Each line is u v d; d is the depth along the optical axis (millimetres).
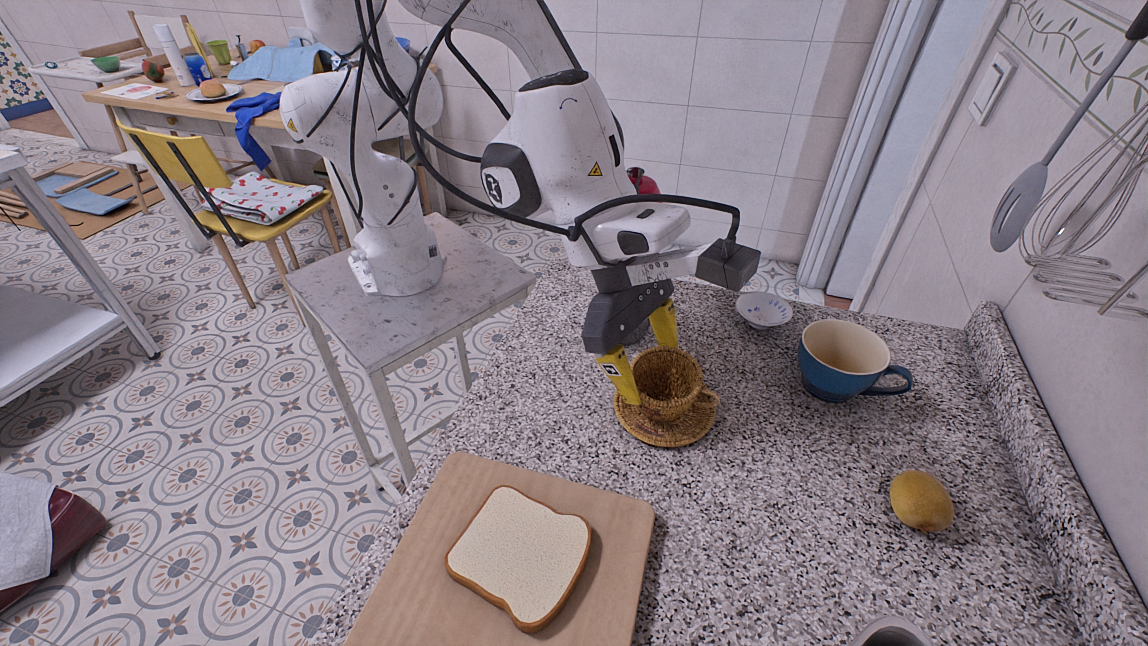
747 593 468
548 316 771
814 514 523
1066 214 595
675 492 547
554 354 710
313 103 783
